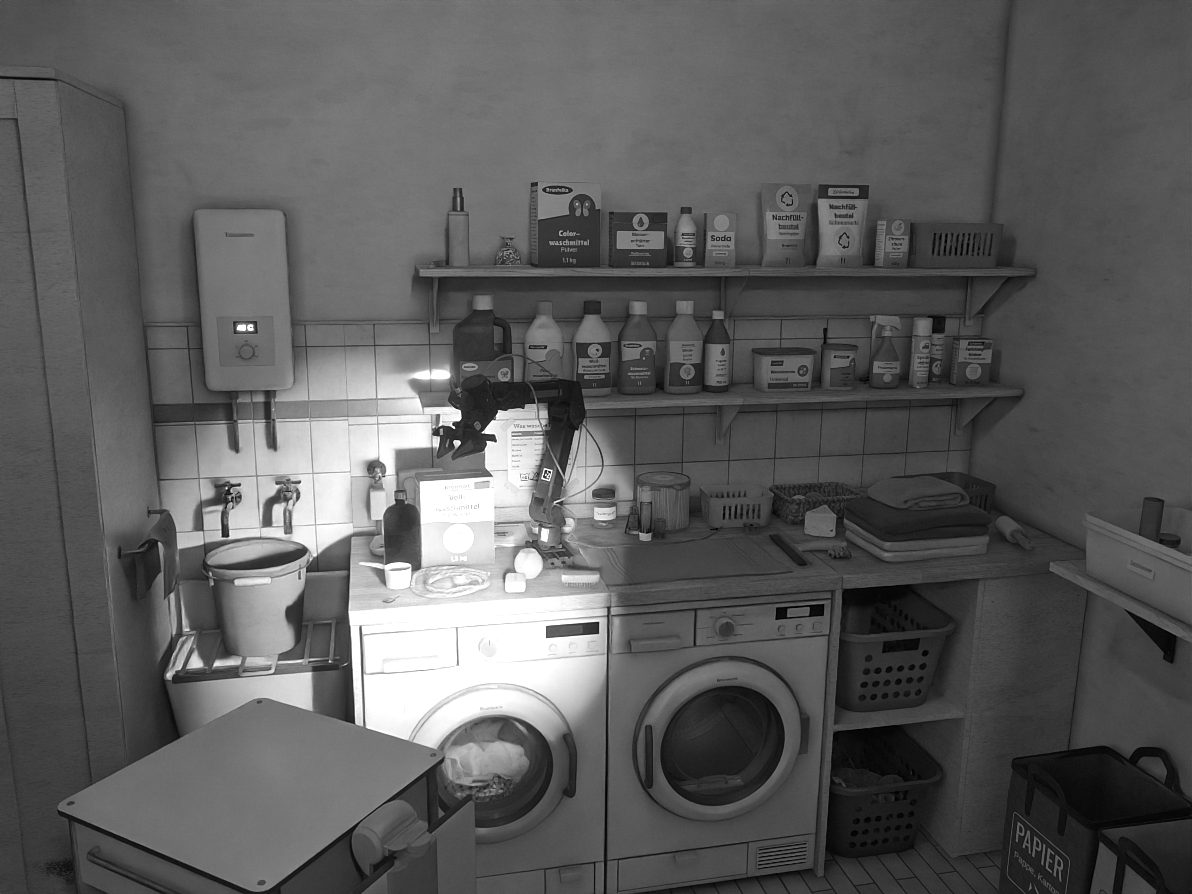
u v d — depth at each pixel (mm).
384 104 2727
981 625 2770
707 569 2628
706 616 2582
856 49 2984
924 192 3130
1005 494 3182
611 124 2873
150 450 2734
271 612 2654
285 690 2651
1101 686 2790
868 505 2814
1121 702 2717
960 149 3125
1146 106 2548
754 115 2959
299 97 2677
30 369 2126
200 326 2740
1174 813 2406
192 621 2869
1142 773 2578
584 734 2584
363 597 2420
